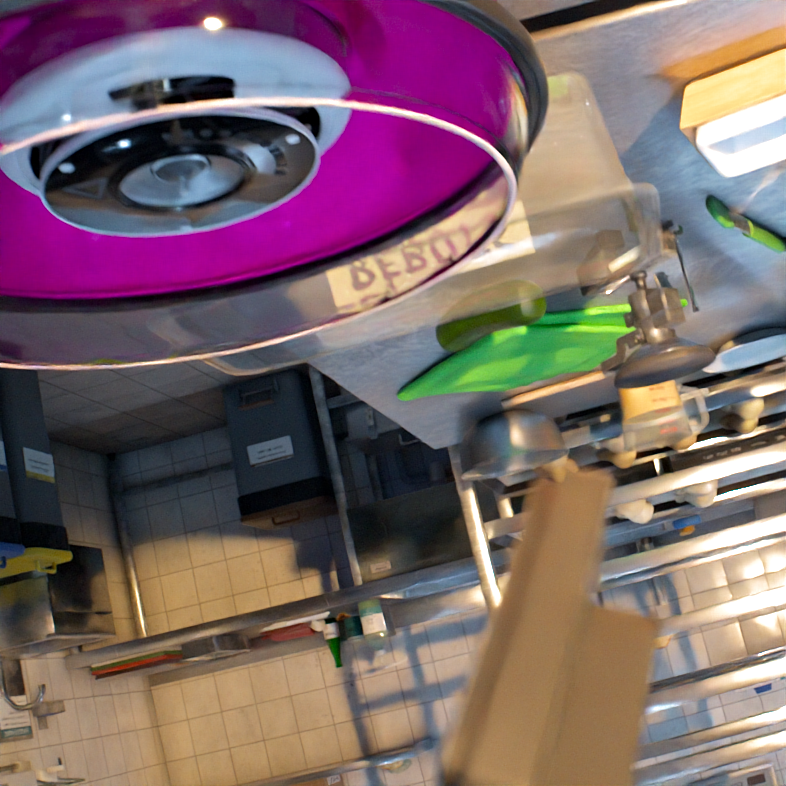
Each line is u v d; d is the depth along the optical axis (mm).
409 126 557
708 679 1862
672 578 4805
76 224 461
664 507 2328
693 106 822
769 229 1223
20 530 3160
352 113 557
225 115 414
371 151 570
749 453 1950
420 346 1294
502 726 85
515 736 85
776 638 4730
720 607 1890
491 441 1680
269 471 4360
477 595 4798
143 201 460
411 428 1679
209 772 4658
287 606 4138
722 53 806
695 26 759
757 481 2334
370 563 4192
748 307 1519
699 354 1017
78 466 4683
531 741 85
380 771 4644
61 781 3834
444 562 4185
